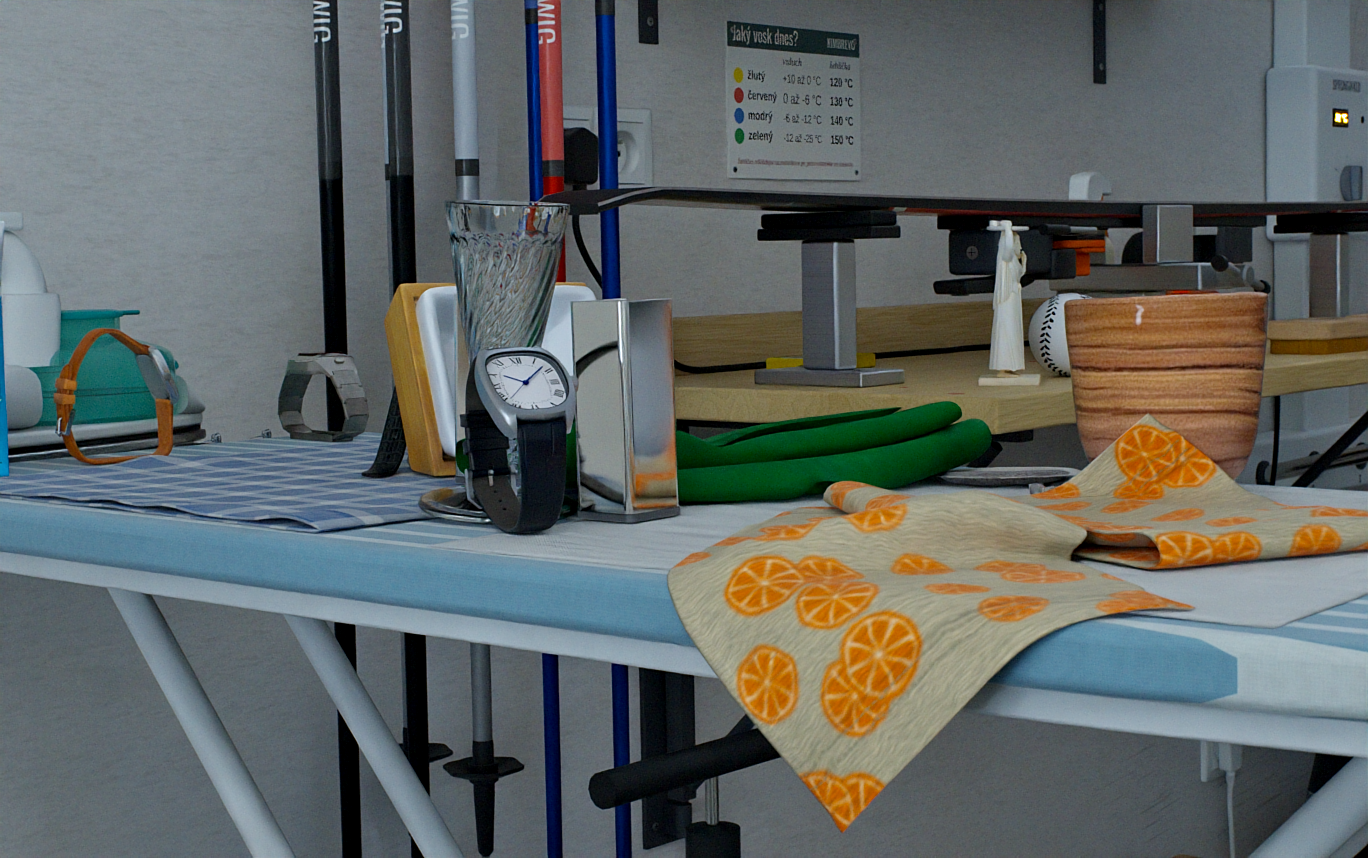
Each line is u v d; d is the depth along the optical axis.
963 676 0.643
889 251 2.266
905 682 0.655
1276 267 2.917
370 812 1.755
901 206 1.766
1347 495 0.929
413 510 0.924
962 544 0.735
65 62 1.521
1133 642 0.623
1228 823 2.882
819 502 0.947
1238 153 2.842
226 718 1.644
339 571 0.841
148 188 1.577
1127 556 0.747
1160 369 0.914
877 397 1.645
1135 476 0.926
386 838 1.769
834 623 0.677
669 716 1.998
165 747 1.603
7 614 1.501
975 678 0.640
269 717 1.675
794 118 2.134
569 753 1.928
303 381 1.361
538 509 0.839
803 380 1.754
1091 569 0.720
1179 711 0.630
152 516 0.951
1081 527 0.746
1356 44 3.101
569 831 1.931
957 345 2.290
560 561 0.784
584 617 0.754
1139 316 0.914
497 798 1.862
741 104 2.072
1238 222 2.232
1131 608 0.638
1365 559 0.743
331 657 1.218
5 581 1.499
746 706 0.695
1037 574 0.710
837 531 0.724
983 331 2.326
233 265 1.636
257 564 0.875
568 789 1.928
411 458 1.086
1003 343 1.709
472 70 1.621
